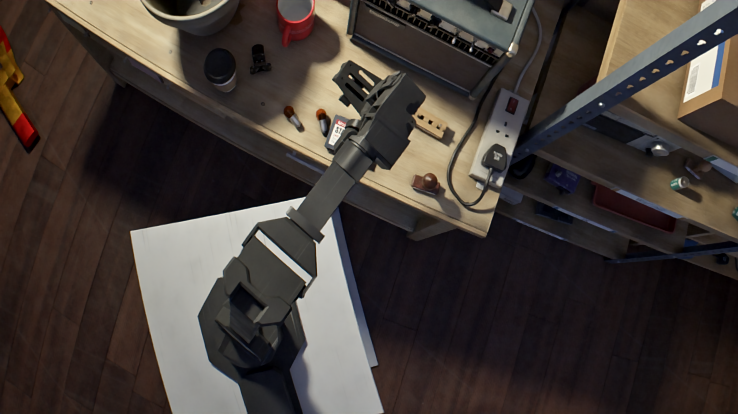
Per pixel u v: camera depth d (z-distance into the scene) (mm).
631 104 994
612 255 2144
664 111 1022
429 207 1130
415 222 1757
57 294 1224
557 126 1133
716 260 2367
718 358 2348
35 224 1240
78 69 1457
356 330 989
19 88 1307
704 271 2442
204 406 795
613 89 929
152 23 935
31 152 1290
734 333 2422
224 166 1668
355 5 996
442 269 1939
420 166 1143
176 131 1609
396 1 957
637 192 1387
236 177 1679
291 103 1048
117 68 1393
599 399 2054
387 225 1893
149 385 1315
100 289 1321
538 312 2055
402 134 757
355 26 1098
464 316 1924
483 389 1870
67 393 1136
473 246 2017
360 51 1147
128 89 1548
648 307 2269
